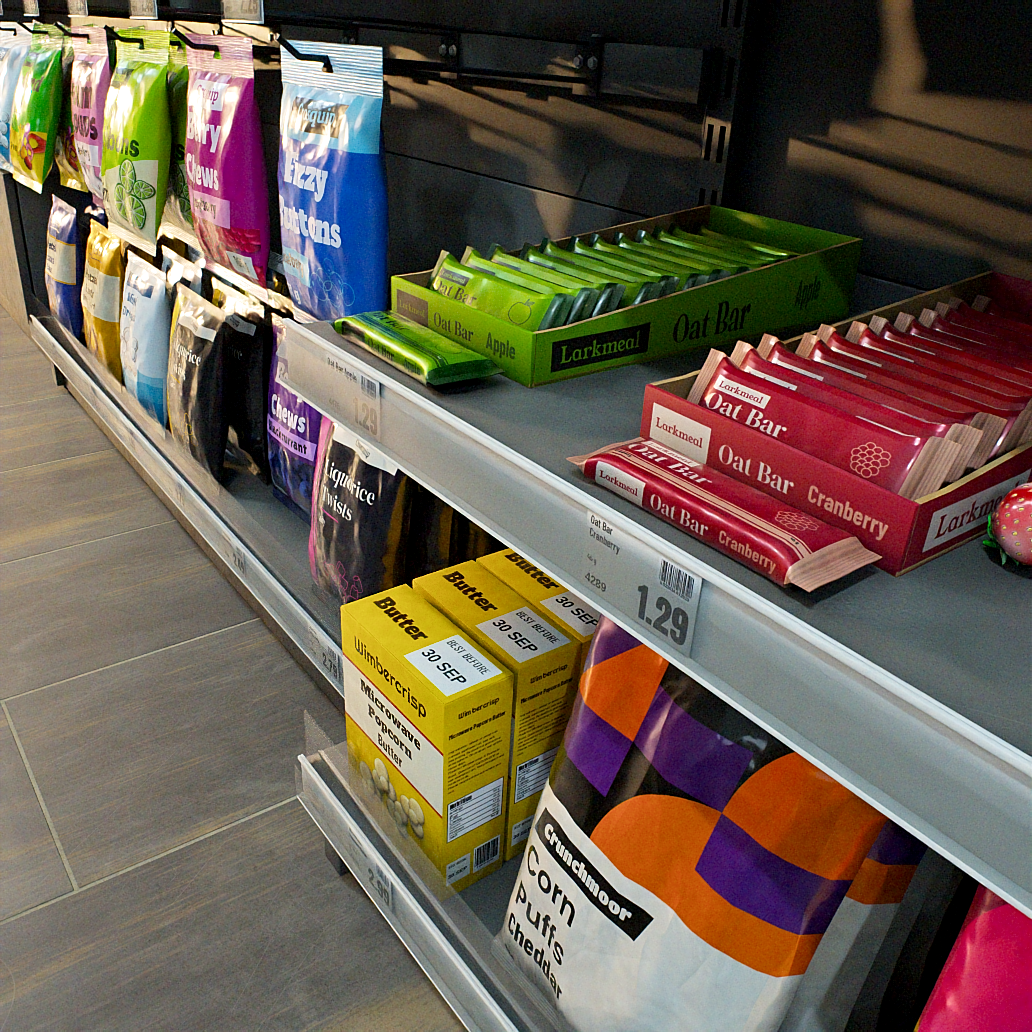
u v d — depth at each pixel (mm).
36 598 1178
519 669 579
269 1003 708
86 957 733
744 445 387
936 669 293
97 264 1368
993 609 326
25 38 1393
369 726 643
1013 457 363
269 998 712
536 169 953
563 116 902
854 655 288
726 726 427
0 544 1291
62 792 889
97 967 726
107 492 1445
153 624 1142
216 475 1121
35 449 1571
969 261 619
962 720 262
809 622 314
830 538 338
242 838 853
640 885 451
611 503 385
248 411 1120
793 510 354
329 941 761
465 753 574
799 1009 480
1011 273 598
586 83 806
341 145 652
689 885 433
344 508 820
